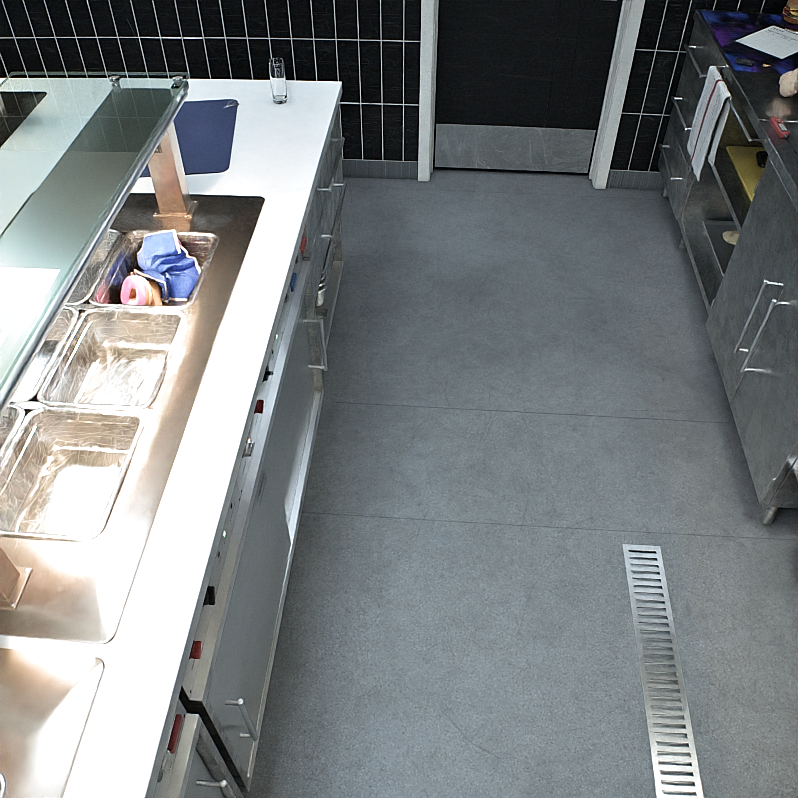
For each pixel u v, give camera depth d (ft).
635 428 8.972
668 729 6.571
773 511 7.868
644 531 7.987
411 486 8.410
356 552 7.836
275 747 6.495
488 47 11.394
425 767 6.378
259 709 6.264
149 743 3.680
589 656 7.047
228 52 11.398
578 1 10.795
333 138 8.453
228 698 5.224
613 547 7.856
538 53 11.399
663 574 7.633
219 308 5.917
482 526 8.046
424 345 9.970
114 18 11.117
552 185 12.652
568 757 6.422
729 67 9.031
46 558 4.385
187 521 4.578
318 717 6.674
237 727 5.521
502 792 6.234
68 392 5.607
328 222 8.610
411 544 7.899
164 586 4.277
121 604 4.184
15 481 4.944
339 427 9.005
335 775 6.336
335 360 9.785
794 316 7.104
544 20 11.033
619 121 11.687
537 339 10.042
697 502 8.236
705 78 9.966
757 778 6.270
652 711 6.683
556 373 9.606
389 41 11.109
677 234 11.686
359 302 10.576
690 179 10.575
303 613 7.367
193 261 6.540
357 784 6.286
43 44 11.474
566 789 6.244
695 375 9.574
